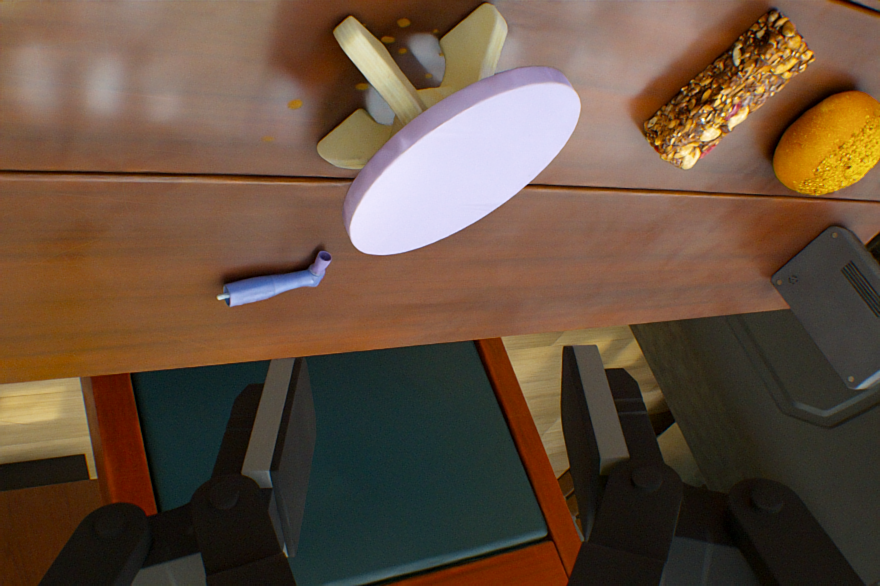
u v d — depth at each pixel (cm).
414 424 76.9
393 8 30.5
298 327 45.2
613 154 43.8
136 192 32.7
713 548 13.2
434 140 28.4
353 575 65.9
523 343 241.0
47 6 24.9
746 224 57.0
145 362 42.2
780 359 199.5
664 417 357.4
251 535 13.3
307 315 44.6
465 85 31.2
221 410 68.0
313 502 67.6
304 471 17.1
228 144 32.7
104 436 61.9
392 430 75.3
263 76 30.6
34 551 167.9
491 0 32.0
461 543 72.5
